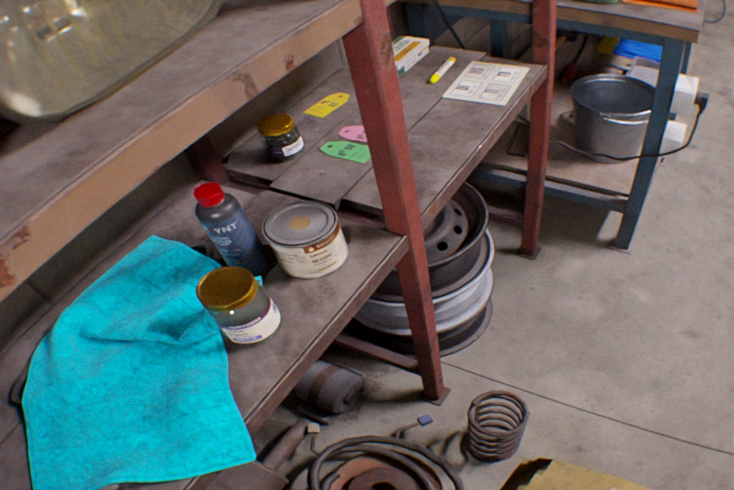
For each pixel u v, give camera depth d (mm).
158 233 900
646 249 1638
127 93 419
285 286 781
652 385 1317
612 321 1478
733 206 1703
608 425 1263
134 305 788
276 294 772
